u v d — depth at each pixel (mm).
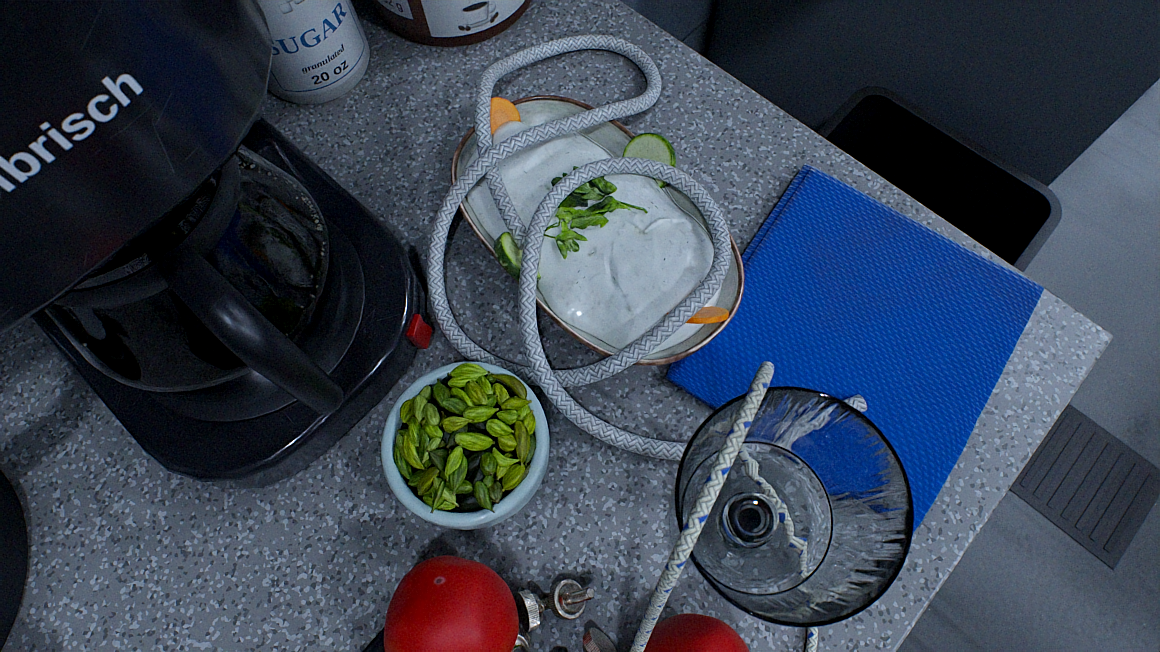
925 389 402
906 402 400
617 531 385
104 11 175
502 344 427
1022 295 422
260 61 239
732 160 476
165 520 390
